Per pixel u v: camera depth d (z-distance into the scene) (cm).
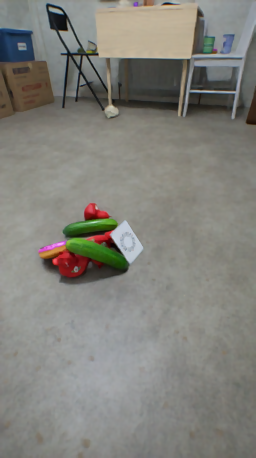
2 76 192.6
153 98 260.9
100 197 94.7
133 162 123.5
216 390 41.5
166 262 66.1
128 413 38.9
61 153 133.8
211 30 211.6
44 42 261.8
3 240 73.5
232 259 67.1
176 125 182.1
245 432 37.0
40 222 81.1
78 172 113.5
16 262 66.0
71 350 46.9
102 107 222.5
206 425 37.6
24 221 81.6
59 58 267.3
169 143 148.0
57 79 282.8
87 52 202.1
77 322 51.7
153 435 36.7
